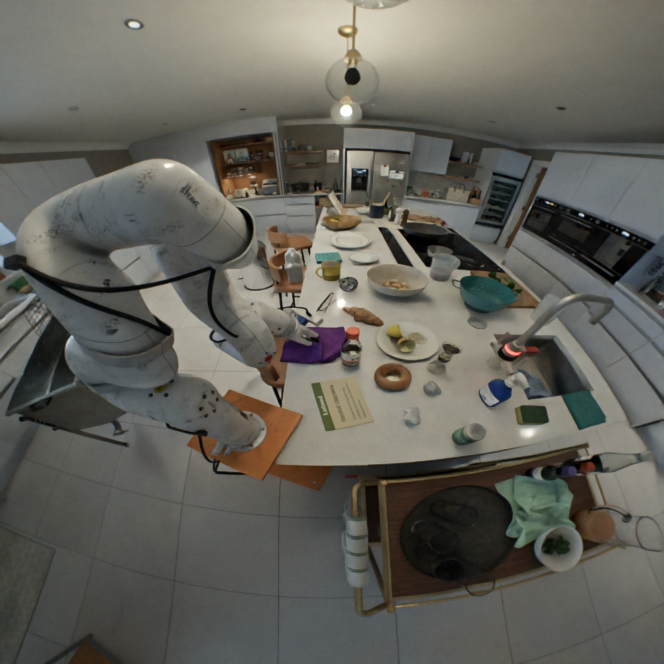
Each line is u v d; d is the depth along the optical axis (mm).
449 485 532
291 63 656
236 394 582
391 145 2292
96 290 123
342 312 852
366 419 562
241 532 905
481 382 642
